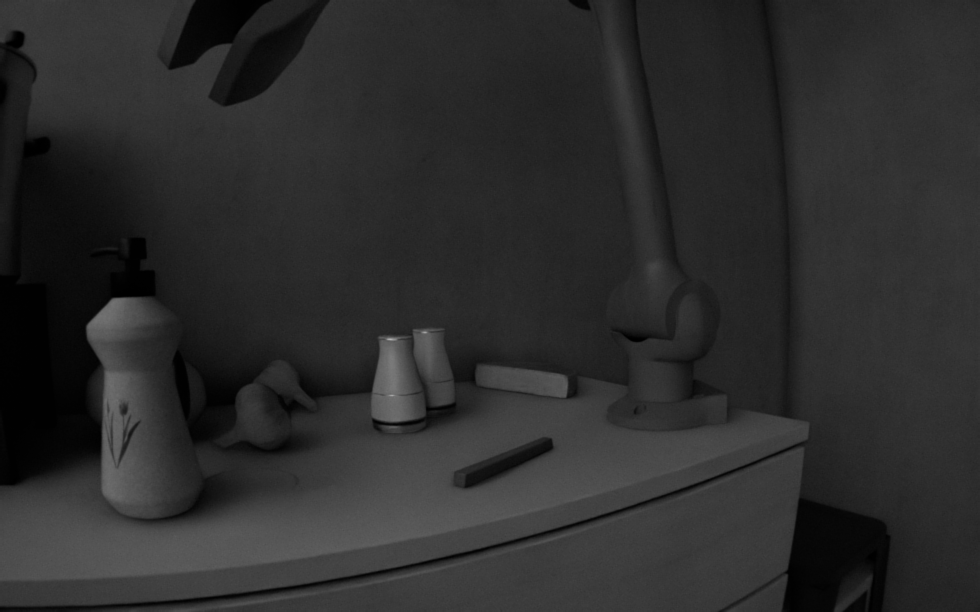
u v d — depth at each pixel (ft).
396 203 2.536
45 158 1.827
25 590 0.730
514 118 2.793
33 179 1.808
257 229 2.264
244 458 1.550
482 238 2.736
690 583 1.449
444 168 2.634
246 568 0.933
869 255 3.322
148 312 1.089
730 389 3.615
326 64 2.356
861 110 3.250
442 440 1.764
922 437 2.970
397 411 1.835
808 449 3.775
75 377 1.926
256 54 1.042
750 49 3.681
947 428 2.811
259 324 2.283
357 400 2.340
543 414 2.058
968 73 2.500
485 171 2.731
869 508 3.288
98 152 1.935
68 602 0.770
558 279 2.940
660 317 1.746
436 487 1.362
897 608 2.970
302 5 1.075
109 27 1.900
